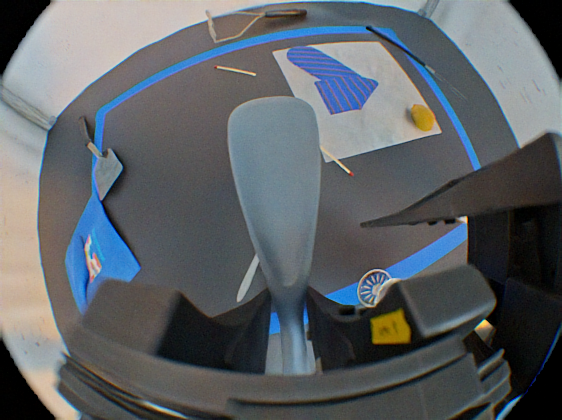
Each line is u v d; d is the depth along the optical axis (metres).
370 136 0.326
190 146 0.330
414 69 0.358
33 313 0.191
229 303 0.288
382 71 0.353
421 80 0.352
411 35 0.388
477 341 0.058
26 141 0.262
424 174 0.314
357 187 0.313
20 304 0.151
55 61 0.206
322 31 0.378
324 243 0.300
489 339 0.199
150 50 0.391
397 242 0.297
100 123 0.353
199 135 0.333
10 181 0.196
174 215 0.312
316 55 0.357
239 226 0.307
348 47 0.366
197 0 0.321
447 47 0.388
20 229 0.234
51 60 0.189
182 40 0.388
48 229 0.314
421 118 0.295
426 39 0.389
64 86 0.312
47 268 0.296
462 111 0.340
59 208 0.322
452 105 0.342
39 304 0.230
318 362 0.082
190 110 0.343
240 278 0.294
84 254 0.291
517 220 0.058
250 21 0.391
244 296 0.290
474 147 0.324
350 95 0.334
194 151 0.329
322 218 0.306
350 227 0.303
